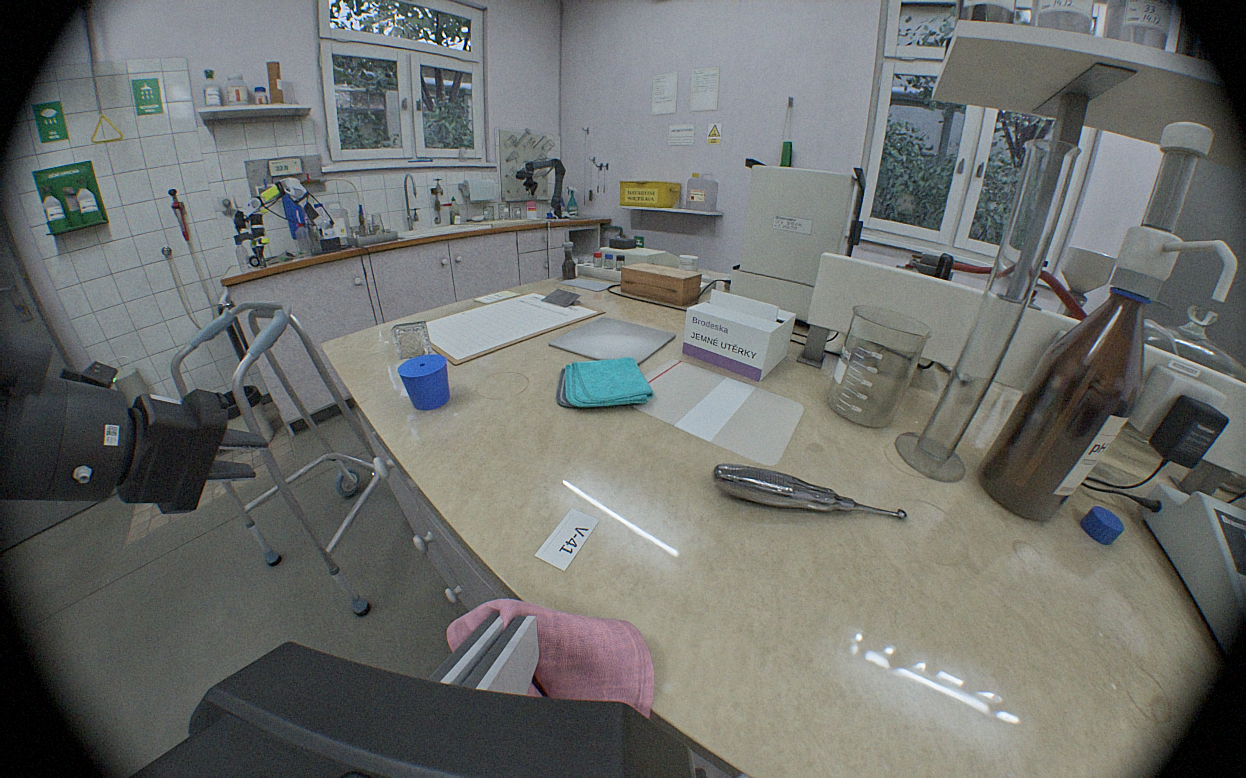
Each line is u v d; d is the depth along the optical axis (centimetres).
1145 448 29.4
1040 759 8.1
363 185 175.2
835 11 131.3
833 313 47.0
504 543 22.8
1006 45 18.1
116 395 13.6
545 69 240.0
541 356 50.0
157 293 104.0
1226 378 15.2
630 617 18.6
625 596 19.9
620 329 58.9
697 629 18.0
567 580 20.7
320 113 143.0
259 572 80.0
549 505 26.3
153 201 91.1
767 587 20.3
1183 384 17.6
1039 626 14.3
